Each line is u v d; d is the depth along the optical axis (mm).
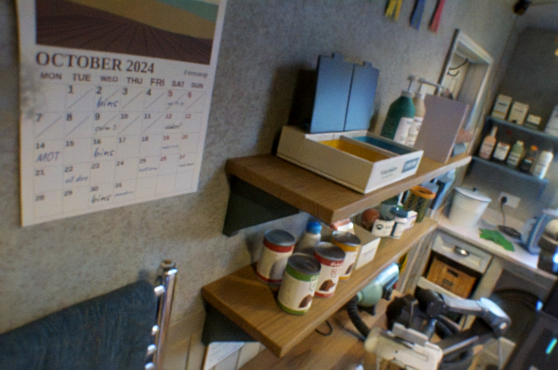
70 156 474
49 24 395
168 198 642
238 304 788
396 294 1700
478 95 2252
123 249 609
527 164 2681
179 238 702
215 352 965
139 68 501
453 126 1124
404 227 1278
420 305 1076
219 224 780
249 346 1128
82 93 454
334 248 891
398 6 1000
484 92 2432
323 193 654
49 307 539
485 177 3008
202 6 539
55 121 442
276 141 823
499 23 2062
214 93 630
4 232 449
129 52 481
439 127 1147
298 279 764
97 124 486
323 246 887
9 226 451
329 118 788
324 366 1208
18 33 379
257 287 855
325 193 656
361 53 965
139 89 514
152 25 491
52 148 451
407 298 1032
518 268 2378
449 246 2634
